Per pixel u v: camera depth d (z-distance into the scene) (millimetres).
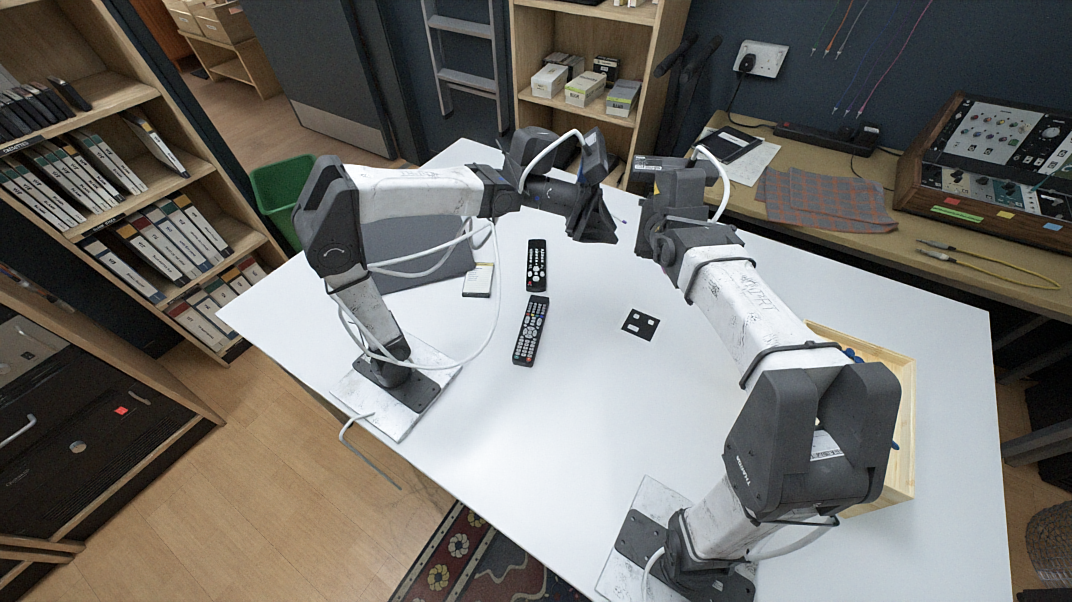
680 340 861
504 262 1025
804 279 960
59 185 1184
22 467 1079
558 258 1029
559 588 1193
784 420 272
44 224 1074
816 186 1189
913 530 626
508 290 965
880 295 923
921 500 652
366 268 518
